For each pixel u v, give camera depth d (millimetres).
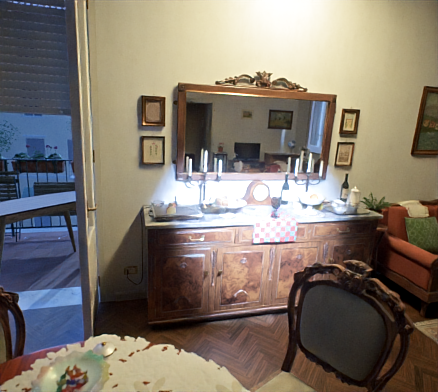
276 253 2547
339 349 1379
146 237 2473
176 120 2574
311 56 2747
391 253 3081
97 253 2716
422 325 2671
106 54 2326
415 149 3271
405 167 3310
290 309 1575
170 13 2373
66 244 3933
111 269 2732
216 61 2546
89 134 2346
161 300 2370
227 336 2423
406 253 2881
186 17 2409
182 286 2389
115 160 2523
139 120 2498
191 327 2505
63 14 2333
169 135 2588
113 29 2300
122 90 2413
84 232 2045
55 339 2295
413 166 3335
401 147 3234
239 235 2418
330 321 1420
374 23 2828
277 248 2538
